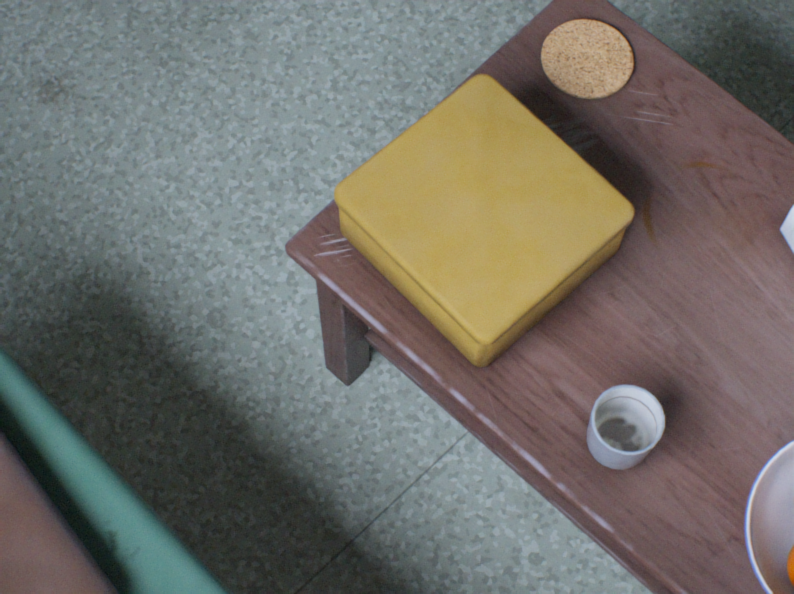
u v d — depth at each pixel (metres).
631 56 1.525
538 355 1.398
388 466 1.728
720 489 1.346
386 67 1.944
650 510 1.338
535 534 1.695
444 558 1.684
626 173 1.476
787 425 1.370
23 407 1.313
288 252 1.450
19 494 1.220
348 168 1.884
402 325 1.410
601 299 1.421
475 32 1.967
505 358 1.397
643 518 1.335
